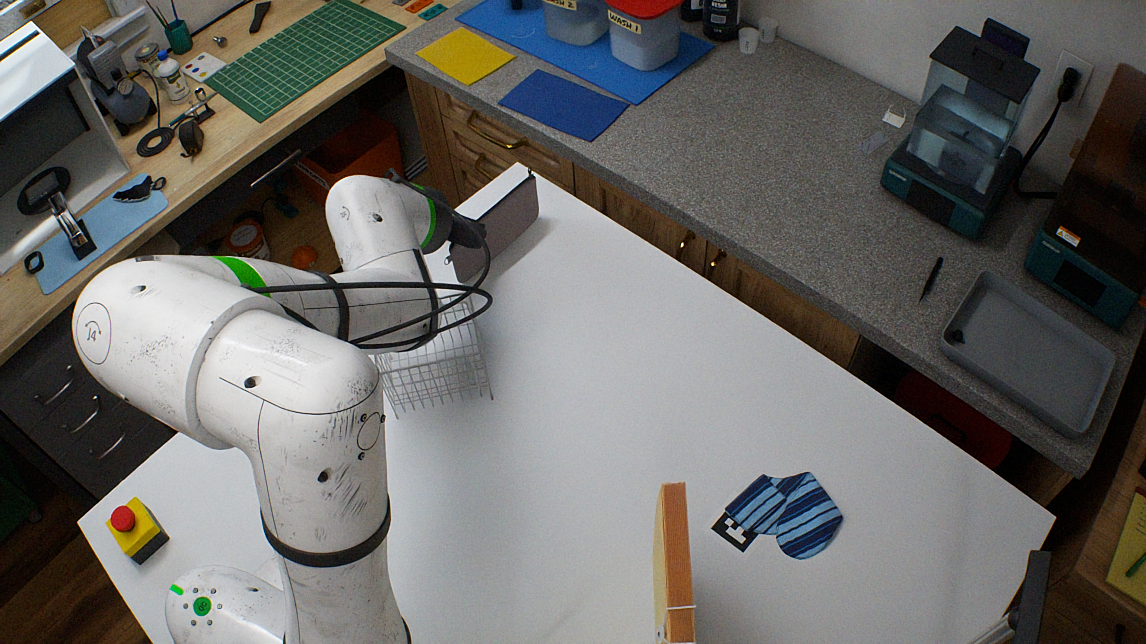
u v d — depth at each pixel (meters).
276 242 2.358
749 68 1.699
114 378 0.569
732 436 1.179
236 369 0.535
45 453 1.753
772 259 1.377
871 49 1.625
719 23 1.721
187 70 1.955
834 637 0.987
